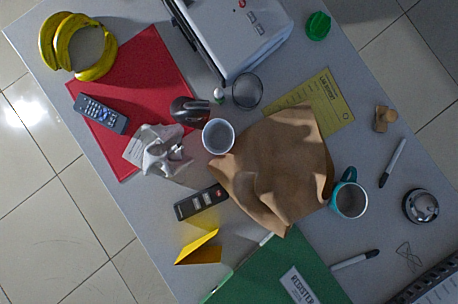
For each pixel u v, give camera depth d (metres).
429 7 1.665
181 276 0.873
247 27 0.803
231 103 0.893
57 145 1.644
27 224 1.627
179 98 0.885
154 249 0.876
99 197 1.631
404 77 1.650
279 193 0.844
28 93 1.657
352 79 0.894
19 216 1.629
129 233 1.622
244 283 0.832
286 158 0.872
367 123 0.888
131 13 0.906
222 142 0.887
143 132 0.889
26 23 0.907
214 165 0.848
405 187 0.880
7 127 1.650
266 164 0.882
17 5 1.678
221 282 0.852
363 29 1.662
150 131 0.887
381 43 1.659
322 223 0.877
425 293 0.804
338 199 0.873
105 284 1.612
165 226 0.879
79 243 1.621
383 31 1.662
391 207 0.878
